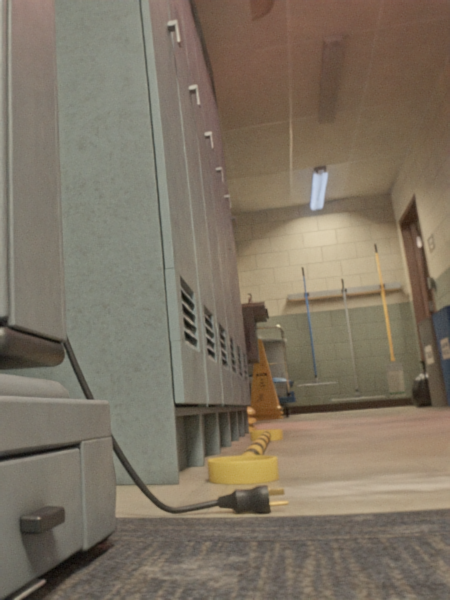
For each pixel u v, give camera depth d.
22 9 0.557
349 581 0.333
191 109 1.590
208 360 1.258
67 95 1.102
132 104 1.050
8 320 0.460
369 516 0.524
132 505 0.704
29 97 0.548
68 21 1.140
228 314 1.910
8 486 0.310
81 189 1.048
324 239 7.110
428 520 0.475
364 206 7.021
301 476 0.880
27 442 0.337
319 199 6.850
